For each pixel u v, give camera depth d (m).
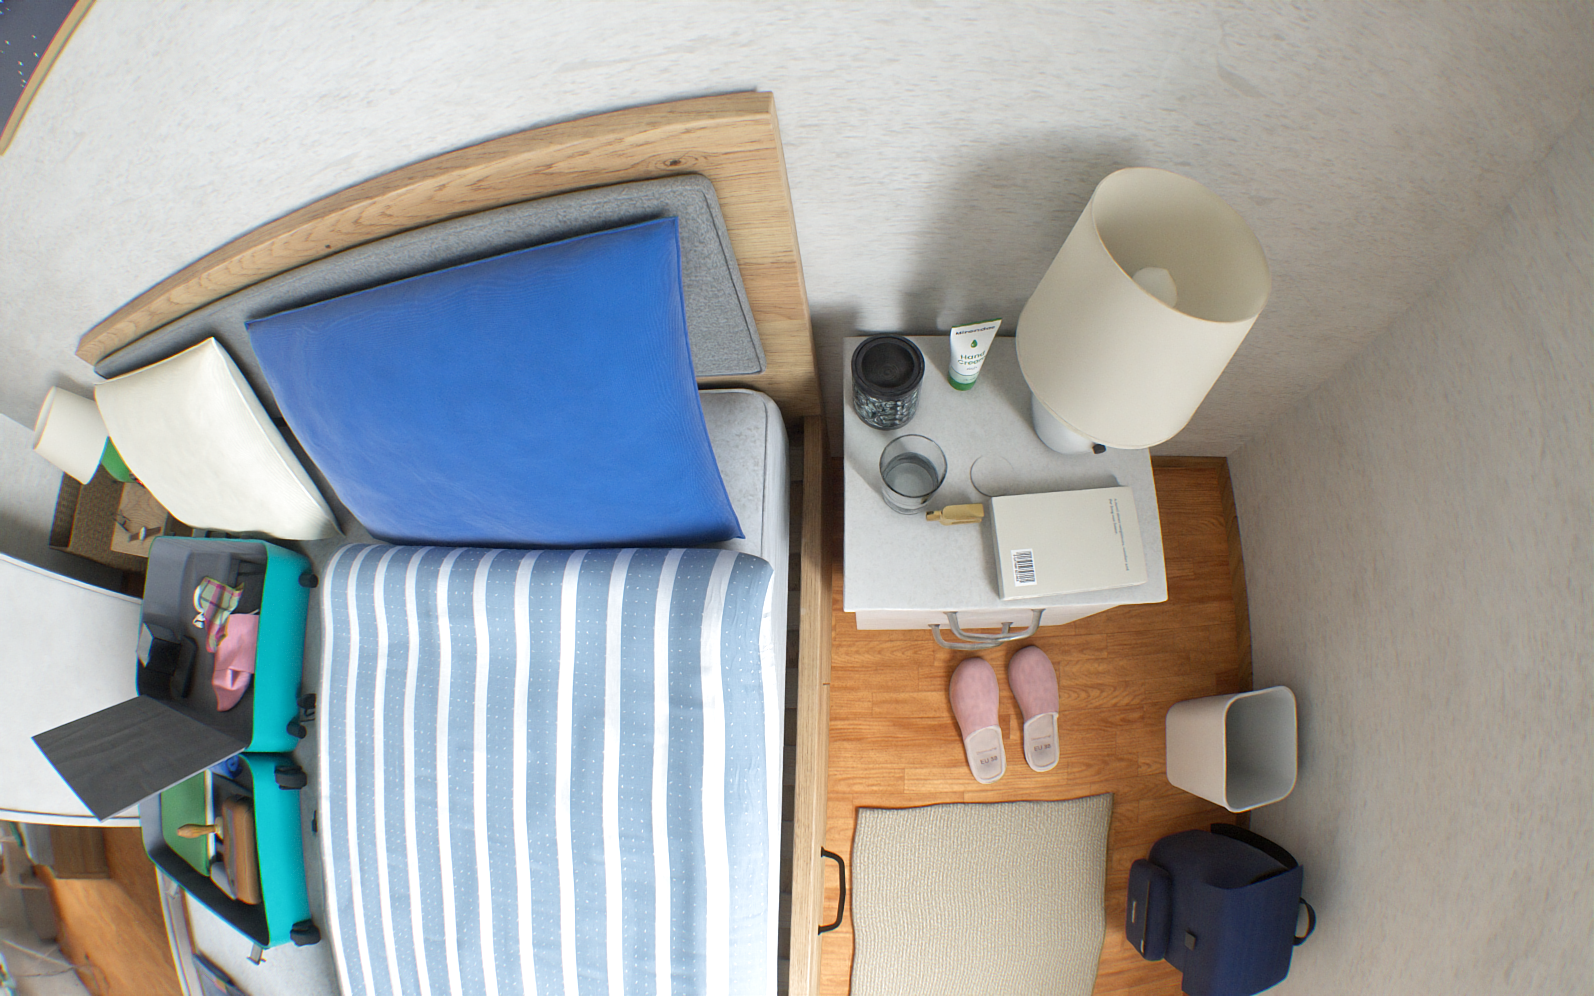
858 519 0.755
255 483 0.711
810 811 0.809
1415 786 0.504
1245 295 0.441
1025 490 0.741
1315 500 0.879
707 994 0.515
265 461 0.708
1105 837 1.043
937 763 1.153
